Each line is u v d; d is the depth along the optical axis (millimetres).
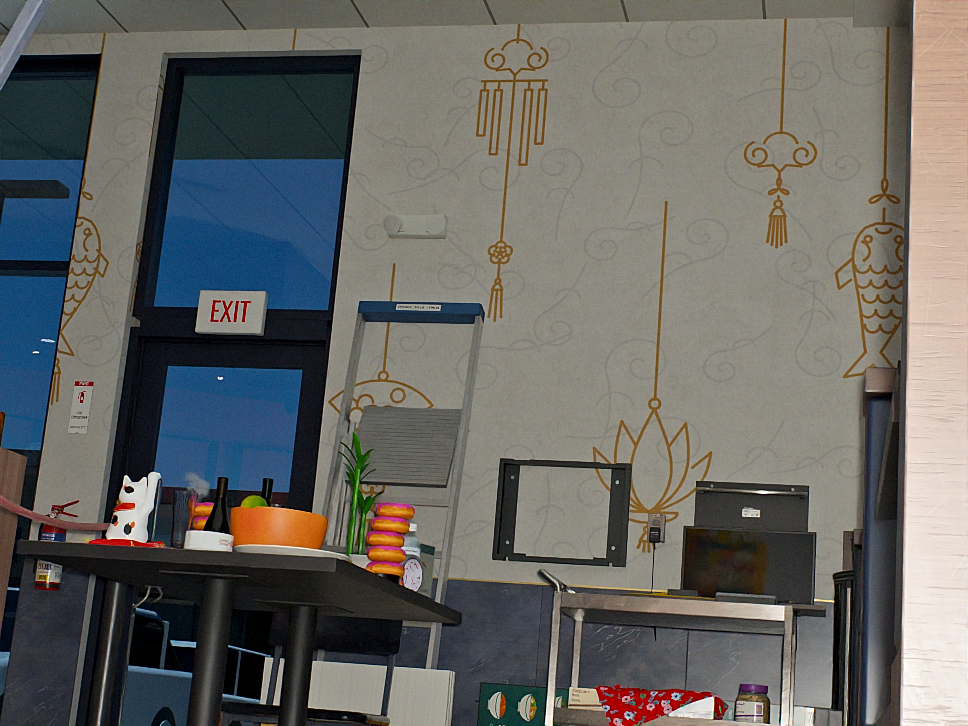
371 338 7009
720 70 6976
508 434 6767
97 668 4774
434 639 6213
